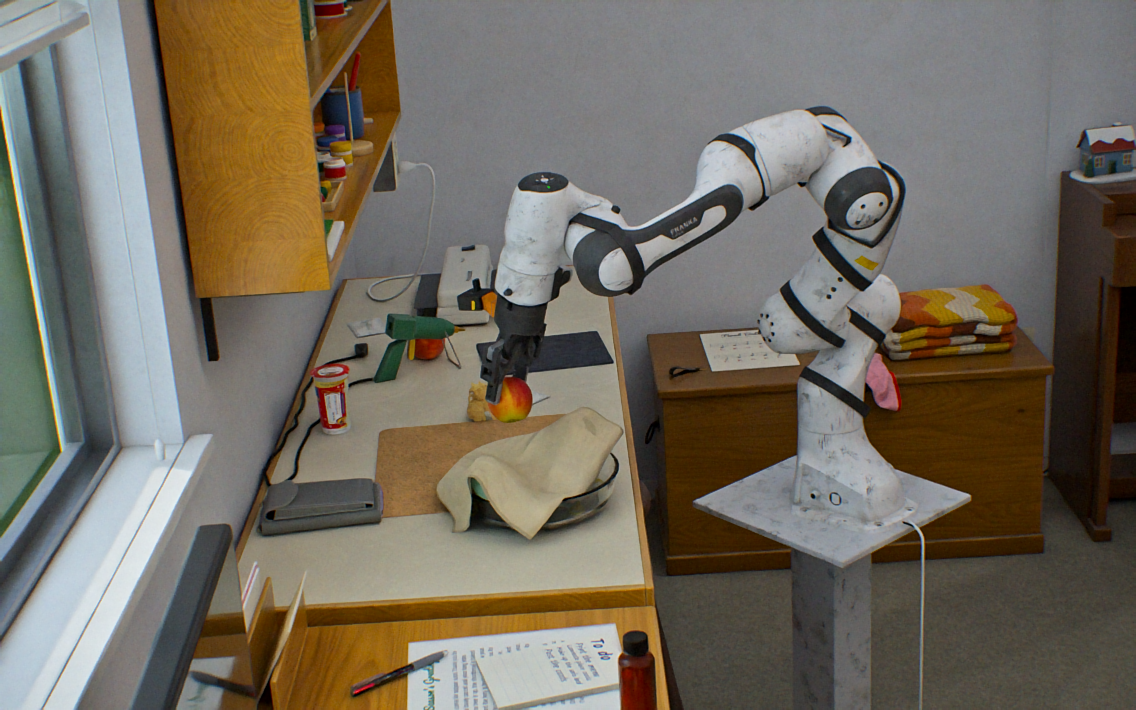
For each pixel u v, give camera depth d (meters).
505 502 2.379
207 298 2.297
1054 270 4.135
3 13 1.722
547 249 2.295
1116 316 3.763
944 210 4.077
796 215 4.075
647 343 4.095
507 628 2.179
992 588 3.754
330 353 3.258
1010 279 4.141
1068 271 4.023
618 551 2.352
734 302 4.149
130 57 2.054
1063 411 4.134
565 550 2.366
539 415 2.873
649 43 3.925
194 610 1.413
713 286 4.134
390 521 2.495
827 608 2.799
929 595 3.741
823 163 2.360
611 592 2.244
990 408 3.781
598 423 2.548
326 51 2.638
